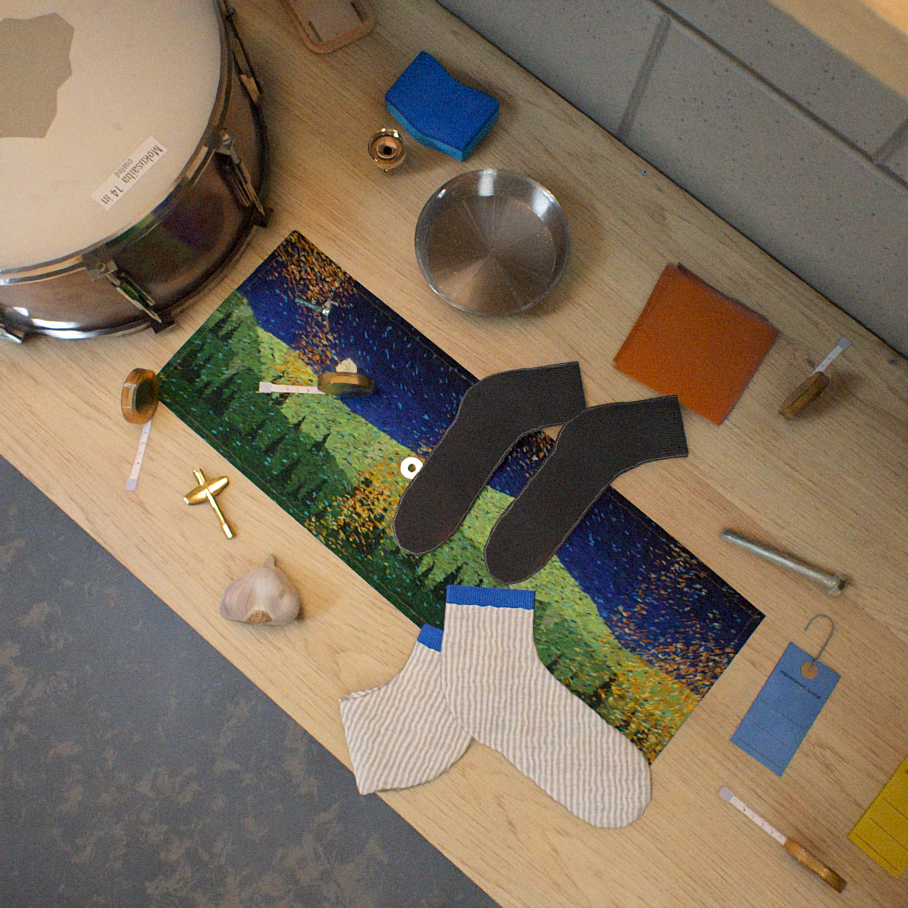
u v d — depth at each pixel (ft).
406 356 2.490
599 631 2.353
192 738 4.924
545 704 2.303
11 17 2.121
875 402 2.480
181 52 2.108
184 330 2.502
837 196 2.160
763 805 2.278
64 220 2.026
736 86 2.092
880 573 2.391
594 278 2.541
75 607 5.052
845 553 2.401
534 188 2.462
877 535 2.410
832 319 2.524
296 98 2.639
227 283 2.529
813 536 2.408
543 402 2.449
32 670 4.985
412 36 2.680
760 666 2.343
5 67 2.095
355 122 2.626
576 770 2.275
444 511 2.385
